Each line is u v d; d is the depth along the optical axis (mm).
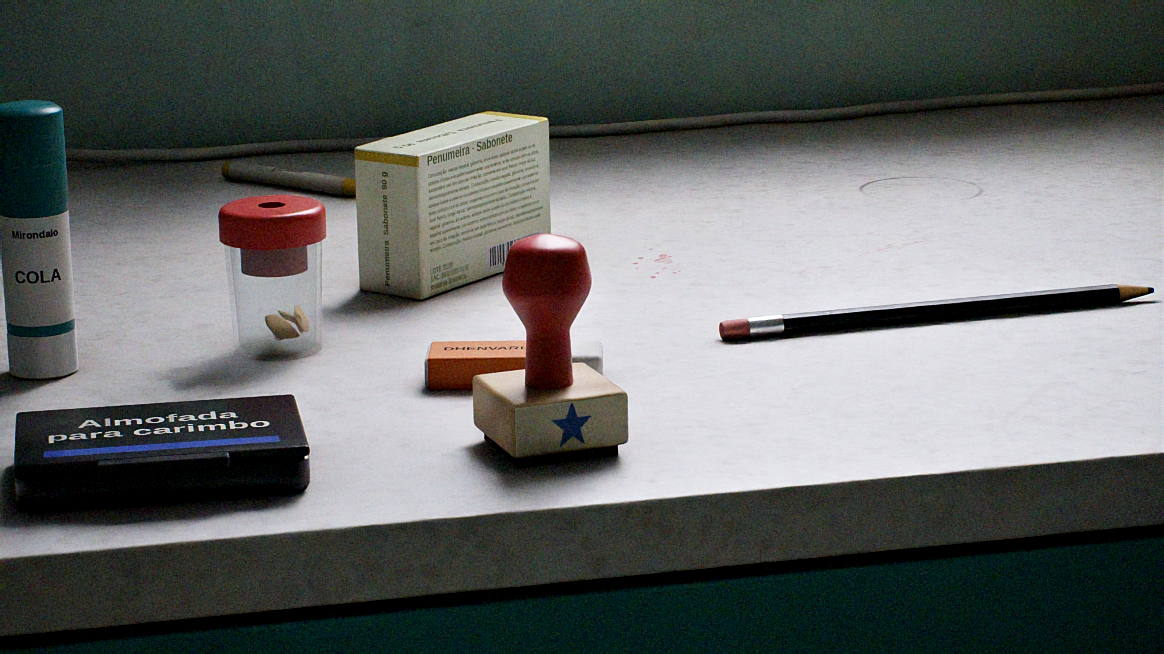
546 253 903
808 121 1456
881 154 1374
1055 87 1513
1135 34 1515
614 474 902
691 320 1082
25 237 1004
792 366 1019
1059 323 1069
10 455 933
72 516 872
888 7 1480
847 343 1047
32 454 880
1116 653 929
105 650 850
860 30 1480
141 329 1083
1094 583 921
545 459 912
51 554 840
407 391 996
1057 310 1087
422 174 1105
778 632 899
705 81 1467
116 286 1148
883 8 1480
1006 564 912
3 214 1006
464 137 1133
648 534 881
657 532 881
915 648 912
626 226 1236
